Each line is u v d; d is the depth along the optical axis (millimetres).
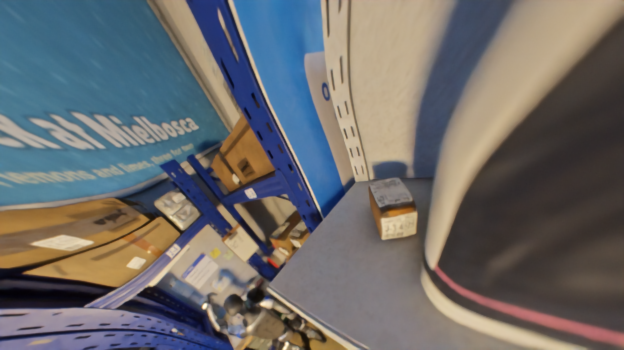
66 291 659
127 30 683
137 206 557
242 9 161
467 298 76
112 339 552
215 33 181
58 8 618
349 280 183
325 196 368
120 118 673
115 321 542
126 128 683
